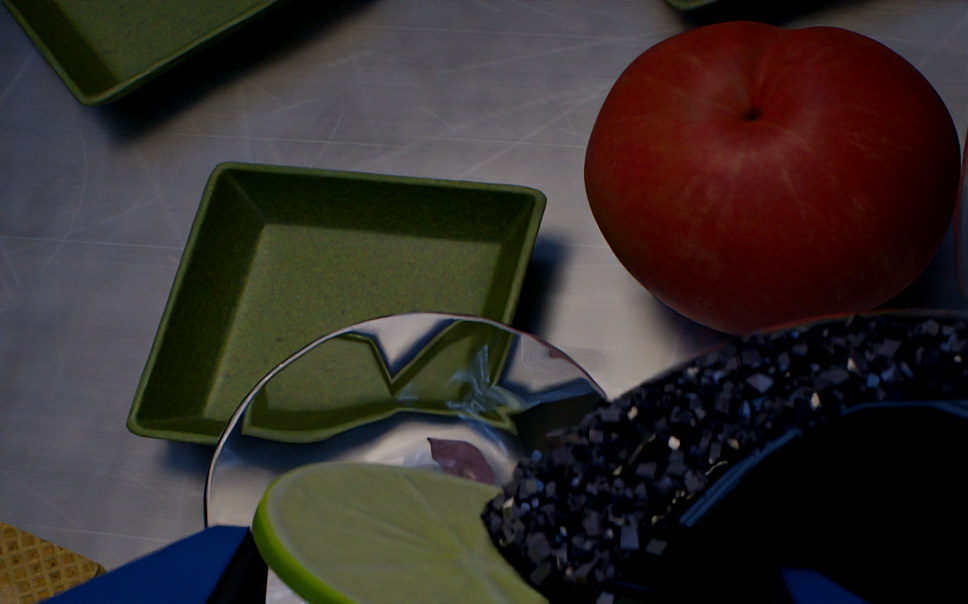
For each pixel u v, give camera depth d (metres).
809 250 0.520
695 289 0.537
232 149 0.636
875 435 0.228
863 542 0.230
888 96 0.519
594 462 0.220
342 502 0.221
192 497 0.602
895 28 0.604
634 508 0.215
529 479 0.226
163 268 0.628
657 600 0.224
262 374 0.604
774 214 0.517
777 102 0.521
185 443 0.608
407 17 0.639
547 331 0.596
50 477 0.614
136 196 0.638
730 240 0.522
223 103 0.643
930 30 0.601
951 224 0.581
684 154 0.522
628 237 0.540
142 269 0.629
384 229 0.609
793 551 0.228
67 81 0.632
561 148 0.613
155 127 0.645
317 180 0.605
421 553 0.216
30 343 0.629
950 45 0.599
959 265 0.577
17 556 0.594
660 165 0.525
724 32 0.534
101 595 0.196
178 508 0.602
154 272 0.628
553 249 0.604
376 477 0.229
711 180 0.519
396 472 0.232
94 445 0.614
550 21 0.628
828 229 0.517
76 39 0.652
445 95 0.627
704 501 0.224
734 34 0.533
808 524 0.228
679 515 0.224
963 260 0.577
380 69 0.635
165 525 0.601
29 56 0.664
